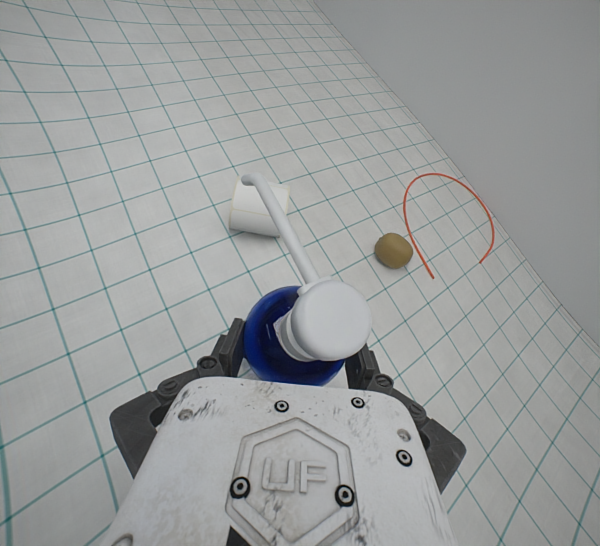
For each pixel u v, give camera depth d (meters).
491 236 0.461
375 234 0.387
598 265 0.387
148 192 0.321
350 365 0.173
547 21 0.342
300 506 0.069
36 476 0.207
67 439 0.217
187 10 0.479
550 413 0.354
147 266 0.289
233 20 0.506
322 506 0.070
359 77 0.541
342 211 0.387
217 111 0.400
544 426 0.344
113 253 0.284
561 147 0.368
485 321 0.384
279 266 0.331
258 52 0.486
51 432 0.217
